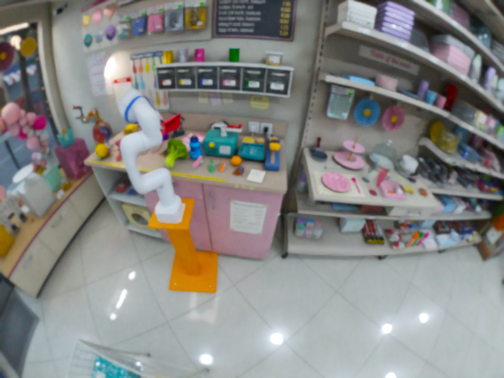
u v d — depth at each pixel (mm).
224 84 1116
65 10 831
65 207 1284
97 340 736
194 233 1353
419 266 1357
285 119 1366
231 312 1150
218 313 1135
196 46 1117
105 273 1222
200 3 872
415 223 1645
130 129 1395
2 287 502
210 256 1522
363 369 702
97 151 1041
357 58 1027
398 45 619
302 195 1436
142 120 611
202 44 1107
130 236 1588
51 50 1054
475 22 418
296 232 1560
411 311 997
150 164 1073
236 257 1547
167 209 878
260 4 908
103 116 1508
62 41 1026
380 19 641
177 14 915
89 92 1362
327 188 1017
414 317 941
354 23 649
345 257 1551
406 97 869
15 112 760
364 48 923
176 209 884
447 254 1392
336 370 744
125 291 1143
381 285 1272
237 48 1018
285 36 1016
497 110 744
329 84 1109
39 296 777
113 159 1094
